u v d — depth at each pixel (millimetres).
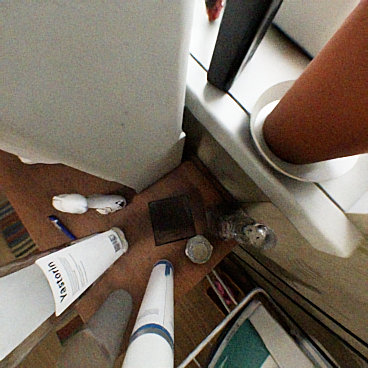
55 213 264
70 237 251
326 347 506
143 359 91
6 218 1054
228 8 83
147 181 236
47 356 918
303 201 121
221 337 244
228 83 122
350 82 59
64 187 274
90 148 85
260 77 144
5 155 281
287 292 452
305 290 314
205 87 139
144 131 105
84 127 70
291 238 220
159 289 166
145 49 56
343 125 69
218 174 290
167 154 182
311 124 81
